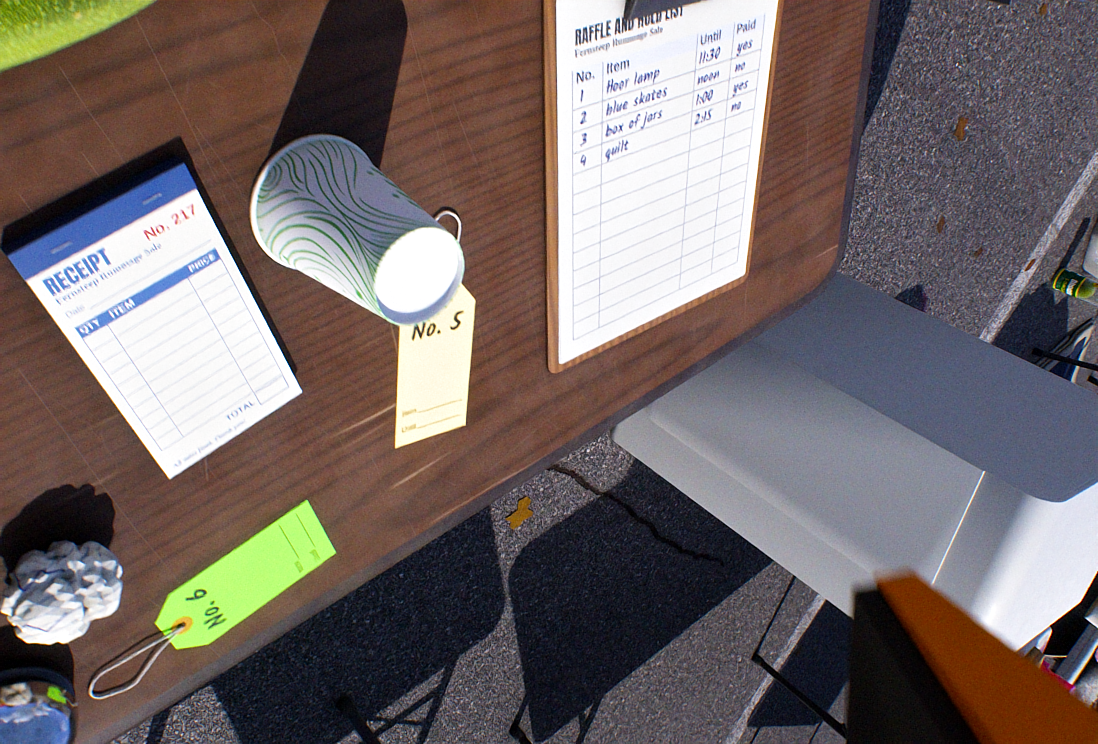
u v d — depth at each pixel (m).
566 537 2.228
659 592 2.646
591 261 0.713
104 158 0.464
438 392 0.680
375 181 0.498
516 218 0.652
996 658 0.069
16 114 0.431
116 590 0.537
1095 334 4.063
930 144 2.453
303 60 0.505
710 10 0.671
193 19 0.460
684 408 1.893
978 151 2.636
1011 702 0.065
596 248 0.710
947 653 0.070
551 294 0.703
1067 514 1.450
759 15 0.705
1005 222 2.963
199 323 0.525
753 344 1.737
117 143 0.464
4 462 0.503
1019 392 1.741
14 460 0.506
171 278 0.502
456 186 0.607
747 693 3.425
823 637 3.659
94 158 0.461
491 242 0.647
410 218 0.470
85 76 0.442
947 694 0.068
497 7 0.565
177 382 0.533
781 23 0.731
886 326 1.921
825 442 1.654
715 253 0.806
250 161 0.512
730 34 0.695
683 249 0.776
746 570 2.939
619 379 0.810
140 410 0.526
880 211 2.450
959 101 2.446
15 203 0.448
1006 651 0.070
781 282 0.901
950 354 1.848
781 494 1.746
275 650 1.787
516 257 0.668
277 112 0.509
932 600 0.076
